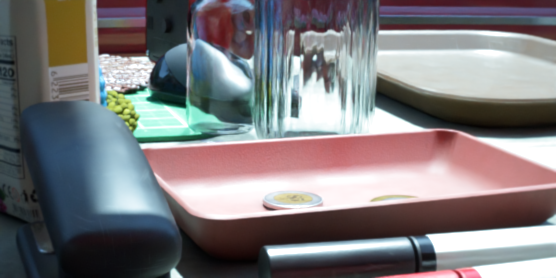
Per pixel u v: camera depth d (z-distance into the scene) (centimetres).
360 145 47.9
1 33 38.0
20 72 37.8
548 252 34.9
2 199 40.4
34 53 37.7
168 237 26.8
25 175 38.6
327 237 36.6
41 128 31.9
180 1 78.2
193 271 35.5
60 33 38.1
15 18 37.5
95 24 39.9
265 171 46.0
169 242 26.8
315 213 35.8
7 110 38.5
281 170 46.3
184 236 39.3
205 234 35.2
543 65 86.4
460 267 34.1
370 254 33.3
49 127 31.8
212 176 45.0
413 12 211.5
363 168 47.6
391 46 91.0
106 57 80.8
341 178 46.8
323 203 43.3
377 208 36.7
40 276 32.2
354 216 36.5
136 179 28.8
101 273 26.3
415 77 77.6
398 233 37.8
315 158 47.0
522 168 43.9
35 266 33.1
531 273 31.3
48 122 32.3
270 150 46.2
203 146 45.1
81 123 32.1
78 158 29.5
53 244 27.1
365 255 33.3
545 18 221.1
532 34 221.4
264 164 46.0
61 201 27.5
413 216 37.6
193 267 35.9
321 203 42.4
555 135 59.6
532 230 35.3
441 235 34.6
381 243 33.8
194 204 42.6
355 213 36.4
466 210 38.4
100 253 26.0
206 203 42.8
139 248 26.3
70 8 38.3
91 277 26.3
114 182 28.4
